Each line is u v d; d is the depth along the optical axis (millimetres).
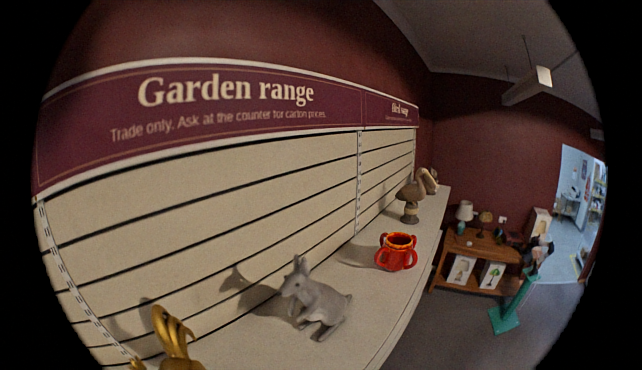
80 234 120
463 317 1482
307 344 335
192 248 309
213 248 345
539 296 1015
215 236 354
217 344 298
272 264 474
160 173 254
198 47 263
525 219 1510
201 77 262
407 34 1152
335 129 563
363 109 674
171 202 274
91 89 110
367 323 386
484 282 1609
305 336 358
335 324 377
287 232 503
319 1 464
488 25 641
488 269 1578
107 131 154
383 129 899
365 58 711
